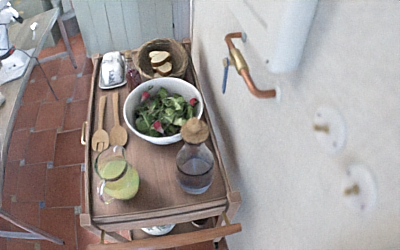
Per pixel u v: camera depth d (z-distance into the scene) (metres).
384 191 0.195
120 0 1.809
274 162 0.490
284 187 0.455
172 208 0.610
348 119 0.251
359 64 0.215
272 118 0.470
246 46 0.535
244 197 0.755
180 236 0.534
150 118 0.730
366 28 0.190
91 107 0.805
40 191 1.351
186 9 2.096
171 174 0.693
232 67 0.668
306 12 0.260
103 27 1.979
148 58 0.989
